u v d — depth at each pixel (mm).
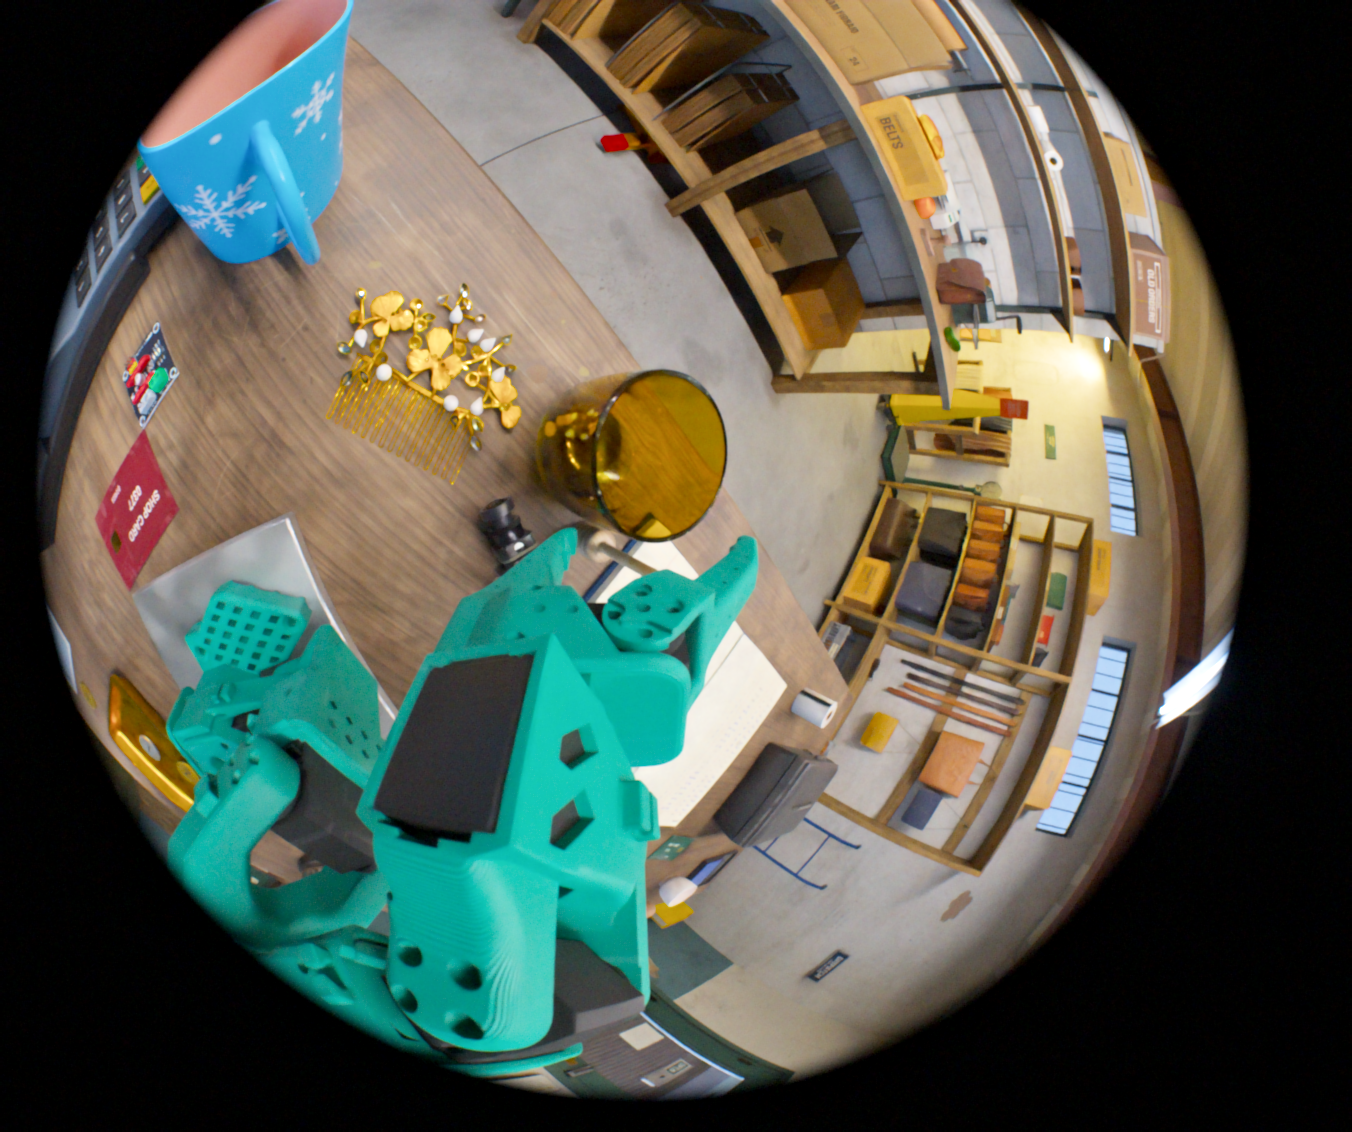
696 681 108
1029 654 1293
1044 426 2228
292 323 124
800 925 1121
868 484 2714
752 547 143
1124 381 1478
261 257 100
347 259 135
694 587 98
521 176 948
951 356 1101
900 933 674
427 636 190
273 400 125
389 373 154
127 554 57
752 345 1671
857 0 251
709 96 830
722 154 1209
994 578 1998
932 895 784
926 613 1993
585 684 66
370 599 169
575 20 626
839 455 2321
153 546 75
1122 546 1141
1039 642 1324
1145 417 1142
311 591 137
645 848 62
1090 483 1613
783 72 926
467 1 503
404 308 161
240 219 64
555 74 880
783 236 1229
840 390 1505
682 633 86
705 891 1653
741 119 927
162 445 79
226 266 87
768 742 469
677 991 693
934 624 2042
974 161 724
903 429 2875
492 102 800
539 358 211
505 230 183
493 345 194
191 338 83
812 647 482
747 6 651
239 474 117
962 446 2564
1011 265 952
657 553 268
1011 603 1785
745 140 1277
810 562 2271
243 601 102
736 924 1328
